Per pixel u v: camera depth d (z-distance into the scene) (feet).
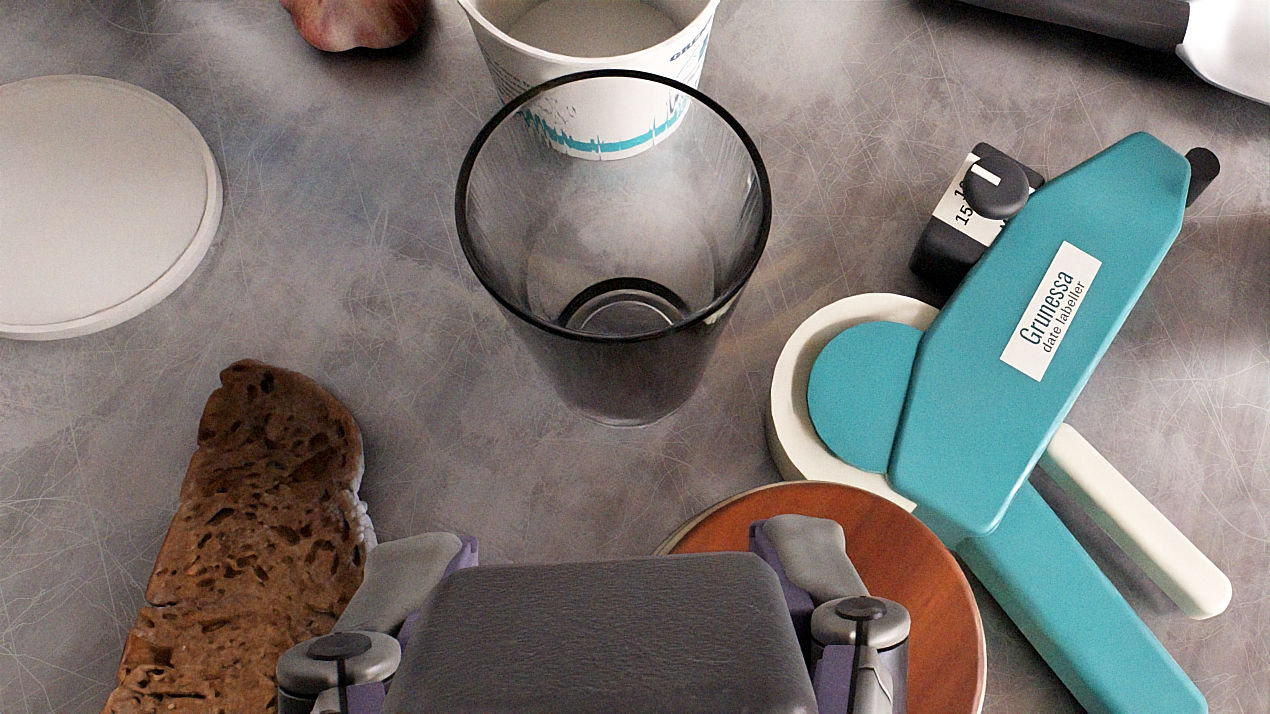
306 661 0.445
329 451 1.510
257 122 1.674
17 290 1.505
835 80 1.910
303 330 1.590
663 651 0.240
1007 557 1.576
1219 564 1.769
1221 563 1.770
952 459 1.589
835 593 0.530
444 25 1.790
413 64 1.757
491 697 0.219
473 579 0.271
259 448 1.481
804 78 1.899
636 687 0.225
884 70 1.938
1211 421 1.849
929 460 1.581
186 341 1.552
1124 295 1.736
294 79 1.708
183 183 1.598
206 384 1.539
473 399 1.608
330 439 1.501
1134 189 1.804
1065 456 1.662
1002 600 1.616
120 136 1.601
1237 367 1.893
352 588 1.449
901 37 1.967
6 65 1.623
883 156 1.881
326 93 1.711
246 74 1.694
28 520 1.440
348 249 1.641
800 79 1.896
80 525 1.451
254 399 1.502
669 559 0.288
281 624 1.423
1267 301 1.949
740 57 1.886
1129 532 1.650
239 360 1.504
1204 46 2.048
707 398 1.681
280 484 1.482
